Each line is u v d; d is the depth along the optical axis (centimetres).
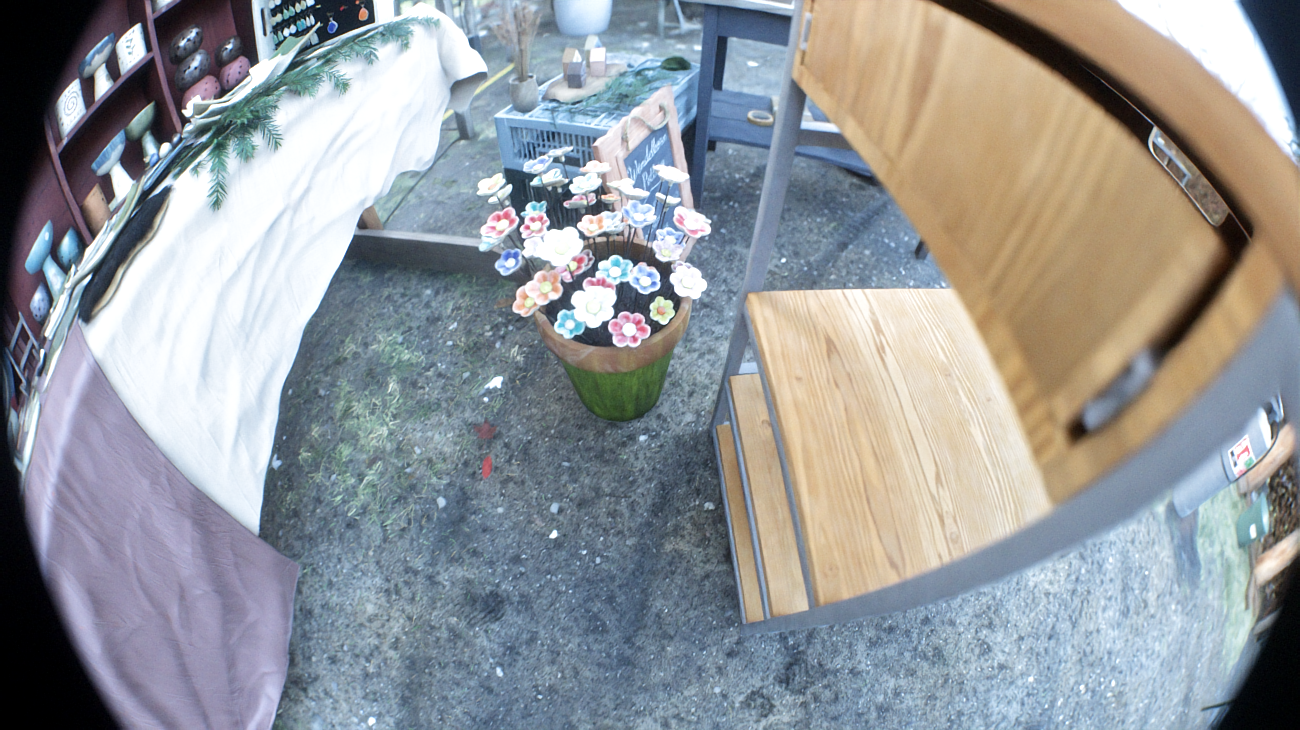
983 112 15.5
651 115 99.6
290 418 96.9
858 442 50.7
